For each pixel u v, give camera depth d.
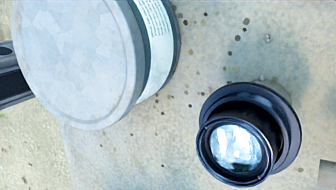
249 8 0.159
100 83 0.159
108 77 0.154
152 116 0.219
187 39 0.183
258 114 0.121
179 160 0.220
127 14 0.137
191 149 0.211
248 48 0.166
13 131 1.973
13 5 0.172
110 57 0.149
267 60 0.163
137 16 0.149
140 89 0.153
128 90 0.147
